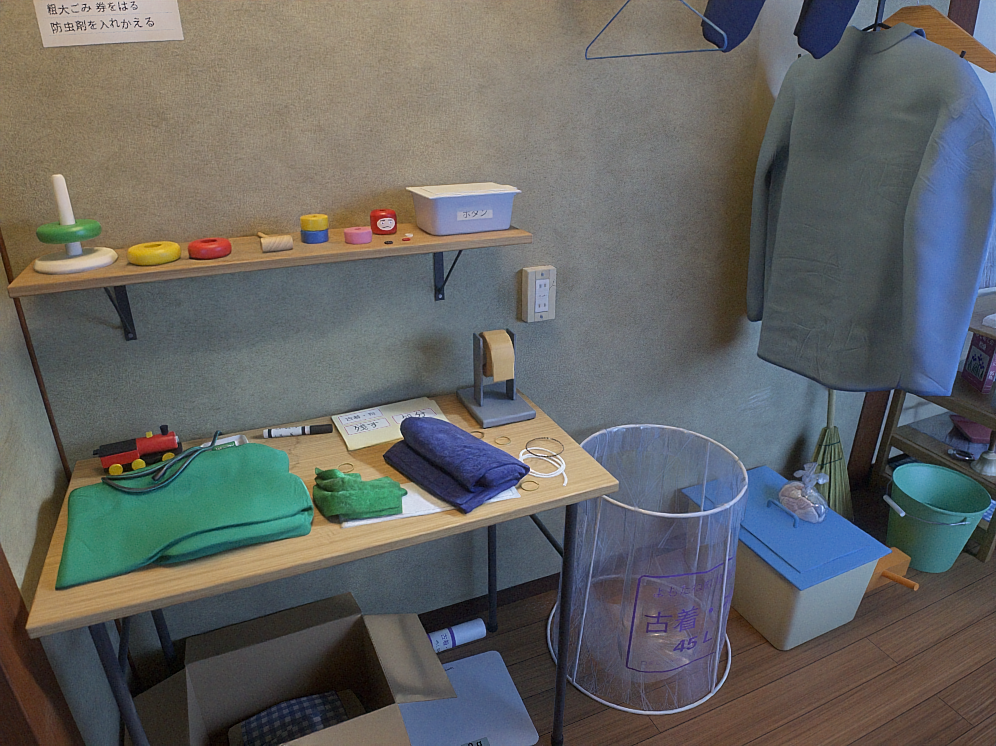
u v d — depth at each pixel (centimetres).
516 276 143.4
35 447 104.9
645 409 173.8
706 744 139.3
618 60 134.1
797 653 162.5
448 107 123.9
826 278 143.6
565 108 133.5
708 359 176.4
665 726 143.8
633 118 140.5
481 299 142.0
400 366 140.2
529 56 126.4
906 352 127.1
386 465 116.5
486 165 131.3
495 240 116.4
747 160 157.1
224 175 112.6
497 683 152.4
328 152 118.2
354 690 151.6
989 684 150.9
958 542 182.2
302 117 114.2
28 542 94.2
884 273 131.4
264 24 106.4
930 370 125.2
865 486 232.8
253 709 140.7
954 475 195.7
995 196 110.2
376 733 117.3
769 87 151.8
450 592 170.0
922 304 121.9
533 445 123.2
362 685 152.1
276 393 131.2
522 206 137.8
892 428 216.9
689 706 147.8
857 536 166.5
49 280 91.2
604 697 151.3
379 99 118.3
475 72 123.4
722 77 145.7
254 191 115.6
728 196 158.8
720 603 142.1
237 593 144.5
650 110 141.5
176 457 106.0
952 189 113.9
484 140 129.2
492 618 168.6
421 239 114.5
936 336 122.8
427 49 118.4
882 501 223.9
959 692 149.2
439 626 172.3
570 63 130.3
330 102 115.2
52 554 92.5
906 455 243.5
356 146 119.8
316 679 145.3
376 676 139.3
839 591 161.1
